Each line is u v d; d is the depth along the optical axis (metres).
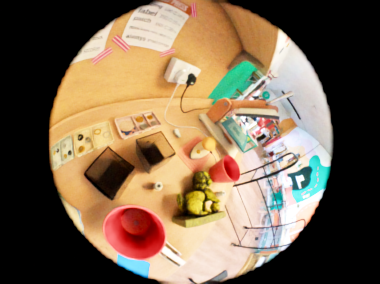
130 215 0.141
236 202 1.428
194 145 0.380
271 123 1.435
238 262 0.586
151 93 0.309
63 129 0.095
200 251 0.658
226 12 0.090
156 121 0.338
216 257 0.637
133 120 0.273
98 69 0.107
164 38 0.147
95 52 0.065
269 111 0.273
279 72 1.607
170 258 0.113
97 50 0.065
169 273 0.070
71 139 0.118
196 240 0.176
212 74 0.435
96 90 0.143
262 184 2.456
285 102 3.285
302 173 1.562
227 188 0.354
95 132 0.183
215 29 0.170
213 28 0.165
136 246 0.081
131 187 0.184
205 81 0.462
